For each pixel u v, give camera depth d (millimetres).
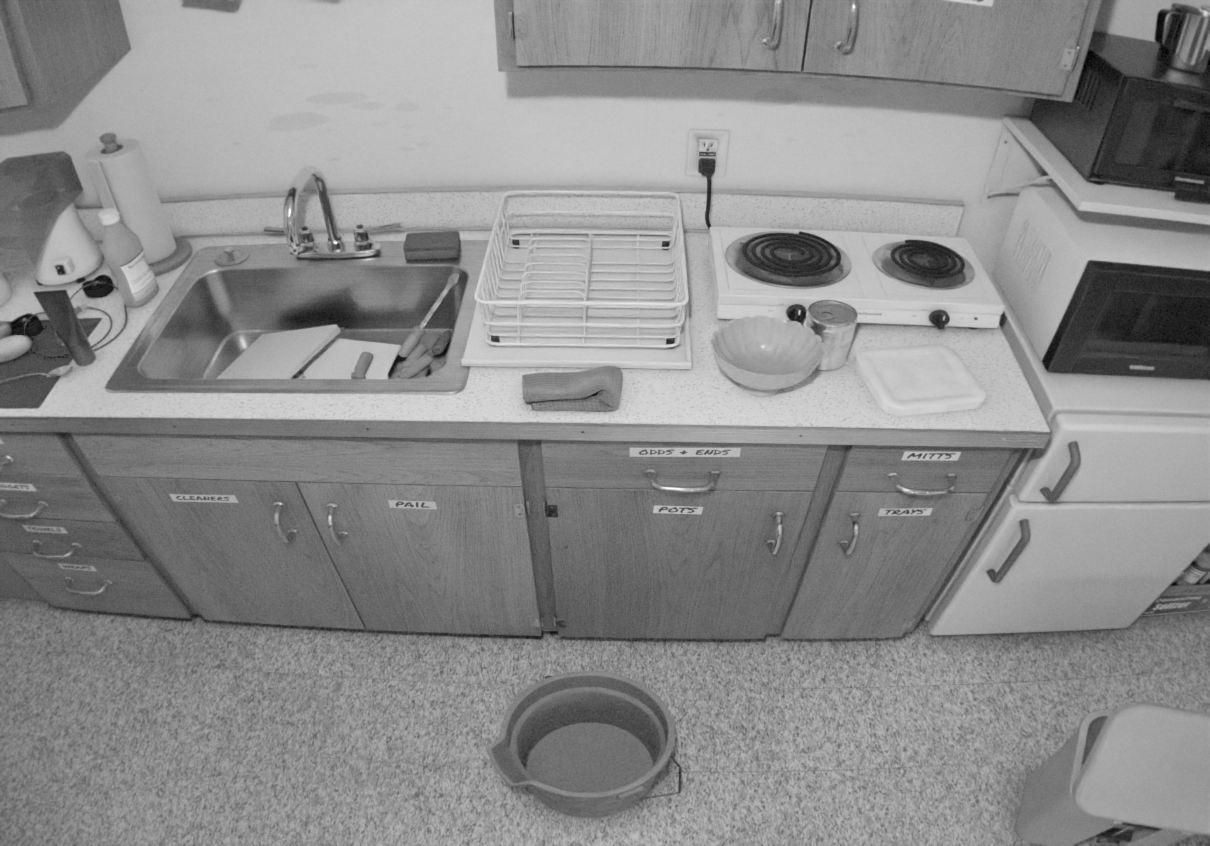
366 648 2021
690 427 1325
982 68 1130
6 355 1417
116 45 1348
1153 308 1379
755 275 1508
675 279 1517
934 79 1152
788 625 1880
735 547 1633
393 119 1559
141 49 1408
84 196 1678
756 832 1689
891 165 1615
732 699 1930
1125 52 1204
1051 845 1618
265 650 2008
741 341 1383
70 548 1693
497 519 1576
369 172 1655
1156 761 1340
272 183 1672
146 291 1555
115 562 1756
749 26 1103
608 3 1082
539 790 1645
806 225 1716
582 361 1405
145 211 1555
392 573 1738
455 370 1412
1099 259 1315
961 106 1497
